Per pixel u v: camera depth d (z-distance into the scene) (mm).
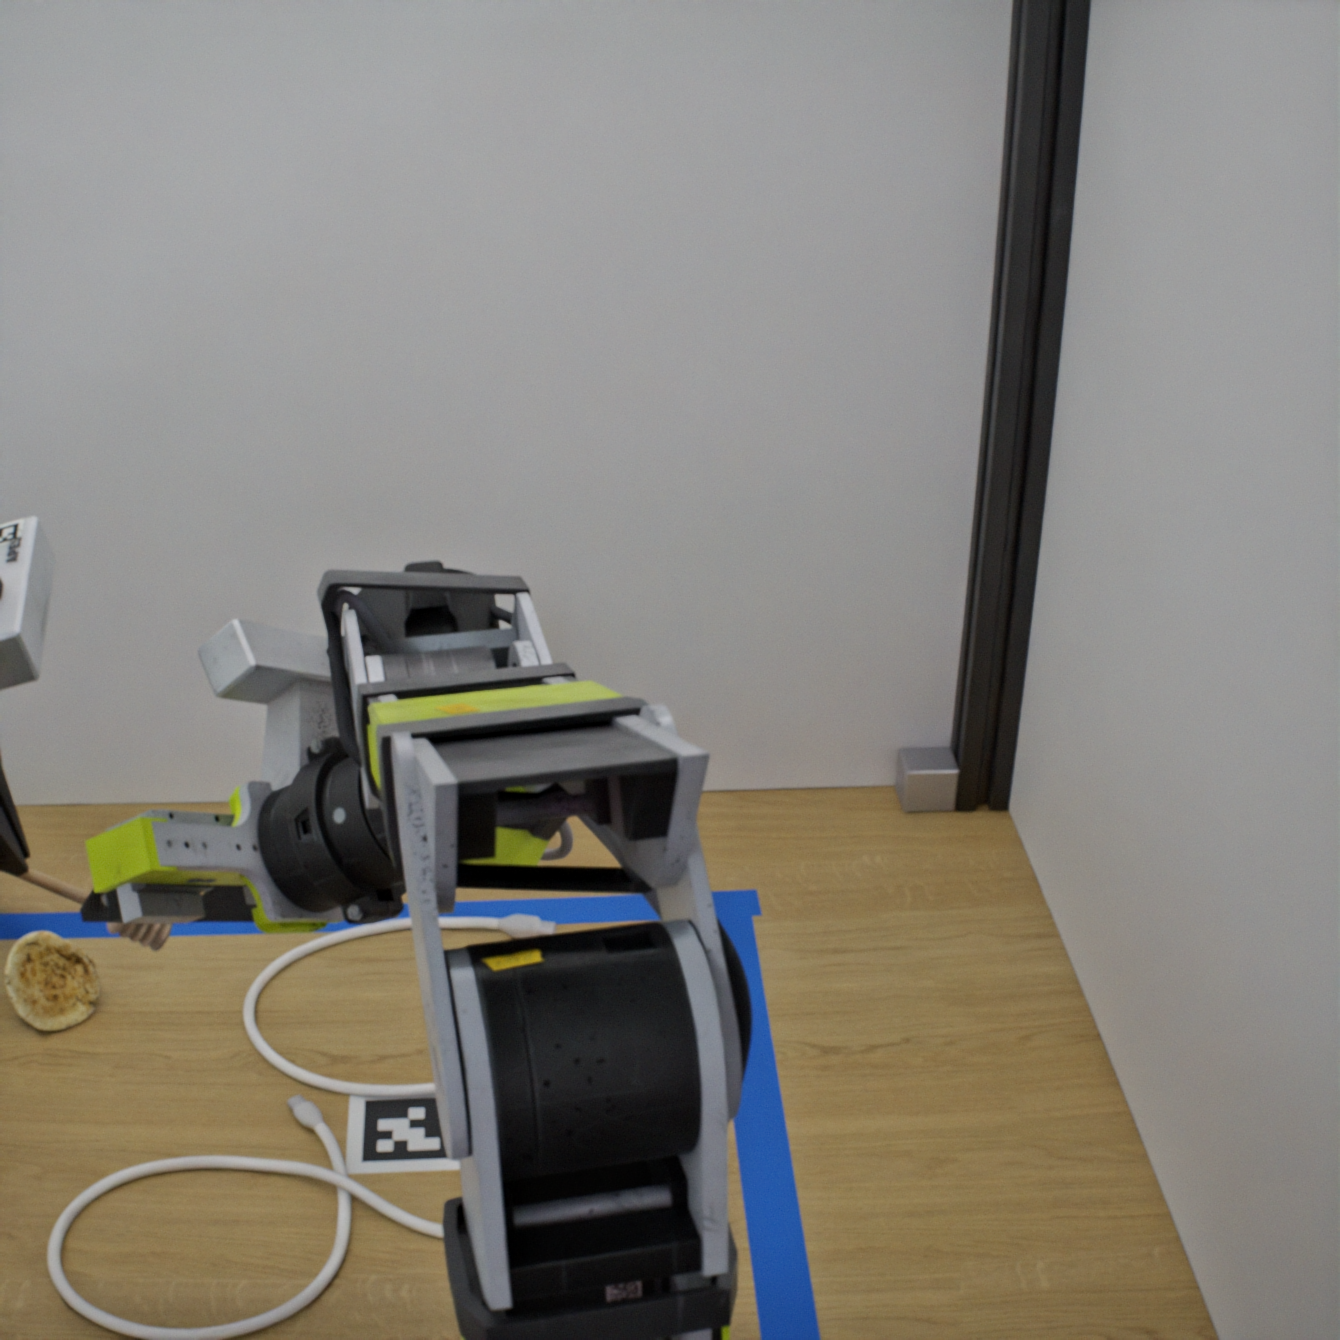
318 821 706
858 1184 980
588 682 550
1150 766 991
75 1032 1087
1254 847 836
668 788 399
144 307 1136
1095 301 1064
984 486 1215
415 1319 891
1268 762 817
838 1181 982
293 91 1074
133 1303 893
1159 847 977
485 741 457
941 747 1328
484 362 1169
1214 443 876
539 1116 393
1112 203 1020
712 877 1243
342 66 1068
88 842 685
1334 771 742
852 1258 930
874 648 1289
